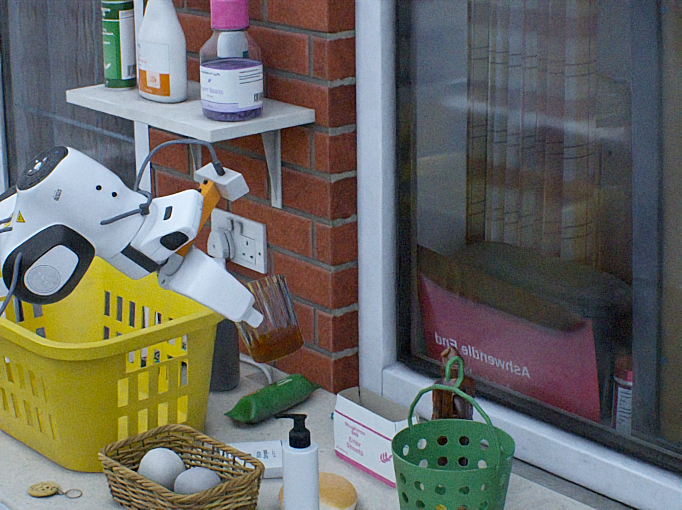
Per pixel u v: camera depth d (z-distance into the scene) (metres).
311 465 1.919
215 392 2.462
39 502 2.081
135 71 2.517
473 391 2.101
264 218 2.499
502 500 1.956
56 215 1.656
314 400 2.427
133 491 2.019
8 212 1.742
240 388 2.477
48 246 1.655
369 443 2.145
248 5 2.412
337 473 2.170
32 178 1.647
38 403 2.177
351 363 2.463
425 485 1.913
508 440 1.993
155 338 2.128
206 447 2.113
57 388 2.118
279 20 2.360
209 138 2.220
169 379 2.193
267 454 2.191
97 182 1.663
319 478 2.059
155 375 2.172
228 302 1.698
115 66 2.493
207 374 2.255
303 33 2.327
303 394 2.398
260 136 2.461
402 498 1.962
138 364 2.451
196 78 2.566
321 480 2.054
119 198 1.680
